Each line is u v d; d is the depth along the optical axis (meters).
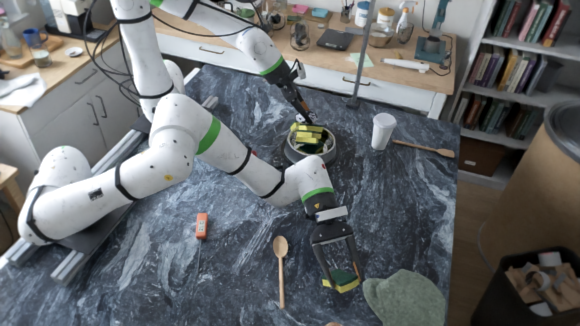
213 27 1.489
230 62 2.424
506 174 2.828
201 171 1.618
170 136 1.018
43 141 2.020
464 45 2.582
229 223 1.440
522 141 2.602
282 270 1.301
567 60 2.429
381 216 1.499
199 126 1.119
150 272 1.285
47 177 1.149
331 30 2.438
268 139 1.780
